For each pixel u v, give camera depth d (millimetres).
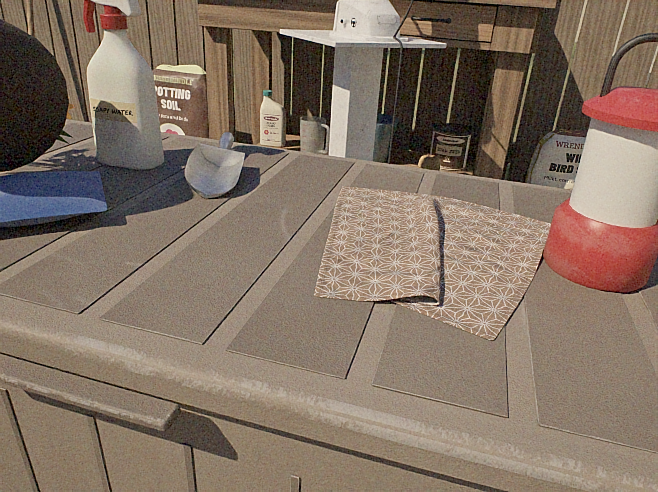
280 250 561
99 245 546
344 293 486
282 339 419
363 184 767
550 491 328
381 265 539
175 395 391
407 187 766
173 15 2380
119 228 586
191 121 2240
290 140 2316
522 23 1493
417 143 2318
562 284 528
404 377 386
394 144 2350
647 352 434
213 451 432
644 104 451
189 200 672
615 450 335
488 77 2115
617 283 511
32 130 606
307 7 1644
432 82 2186
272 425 375
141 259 524
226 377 381
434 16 1549
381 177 801
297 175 786
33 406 481
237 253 548
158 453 455
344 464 393
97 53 714
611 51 1951
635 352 429
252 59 2223
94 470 498
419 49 2144
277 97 2411
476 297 493
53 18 2562
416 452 346
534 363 409
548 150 1913
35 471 533
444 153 2005
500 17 1502
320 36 1299
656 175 470
